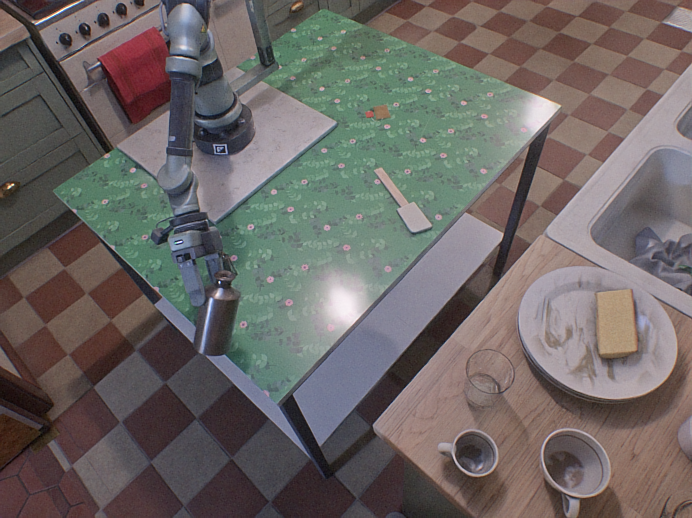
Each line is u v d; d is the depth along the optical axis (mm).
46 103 1904
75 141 2061
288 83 1482
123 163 1351
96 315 2059
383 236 1127
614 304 838
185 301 1079
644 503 713
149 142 1368
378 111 1364
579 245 970
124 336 1992
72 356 1961
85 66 1881
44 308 2104
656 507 708
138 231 1207
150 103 2171
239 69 1521
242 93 1340
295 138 1320
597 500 720
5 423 1625
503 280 941
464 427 796
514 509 724
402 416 815
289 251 1129
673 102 1168
